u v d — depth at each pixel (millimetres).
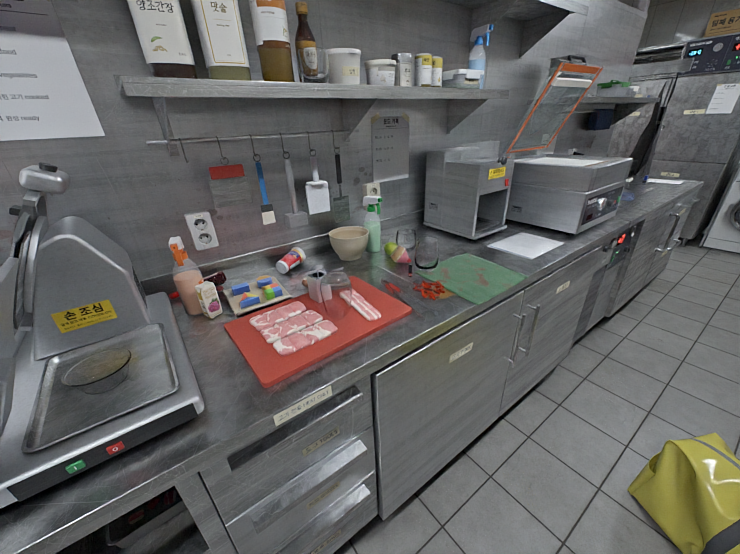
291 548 818
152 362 668
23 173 587
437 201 1505
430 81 1198
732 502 958
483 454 1425
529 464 1377
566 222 1419
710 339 2077
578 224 1383
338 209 1263
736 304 2432
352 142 1276
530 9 1438
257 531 687
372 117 1286
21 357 701
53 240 635
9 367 487
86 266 679
